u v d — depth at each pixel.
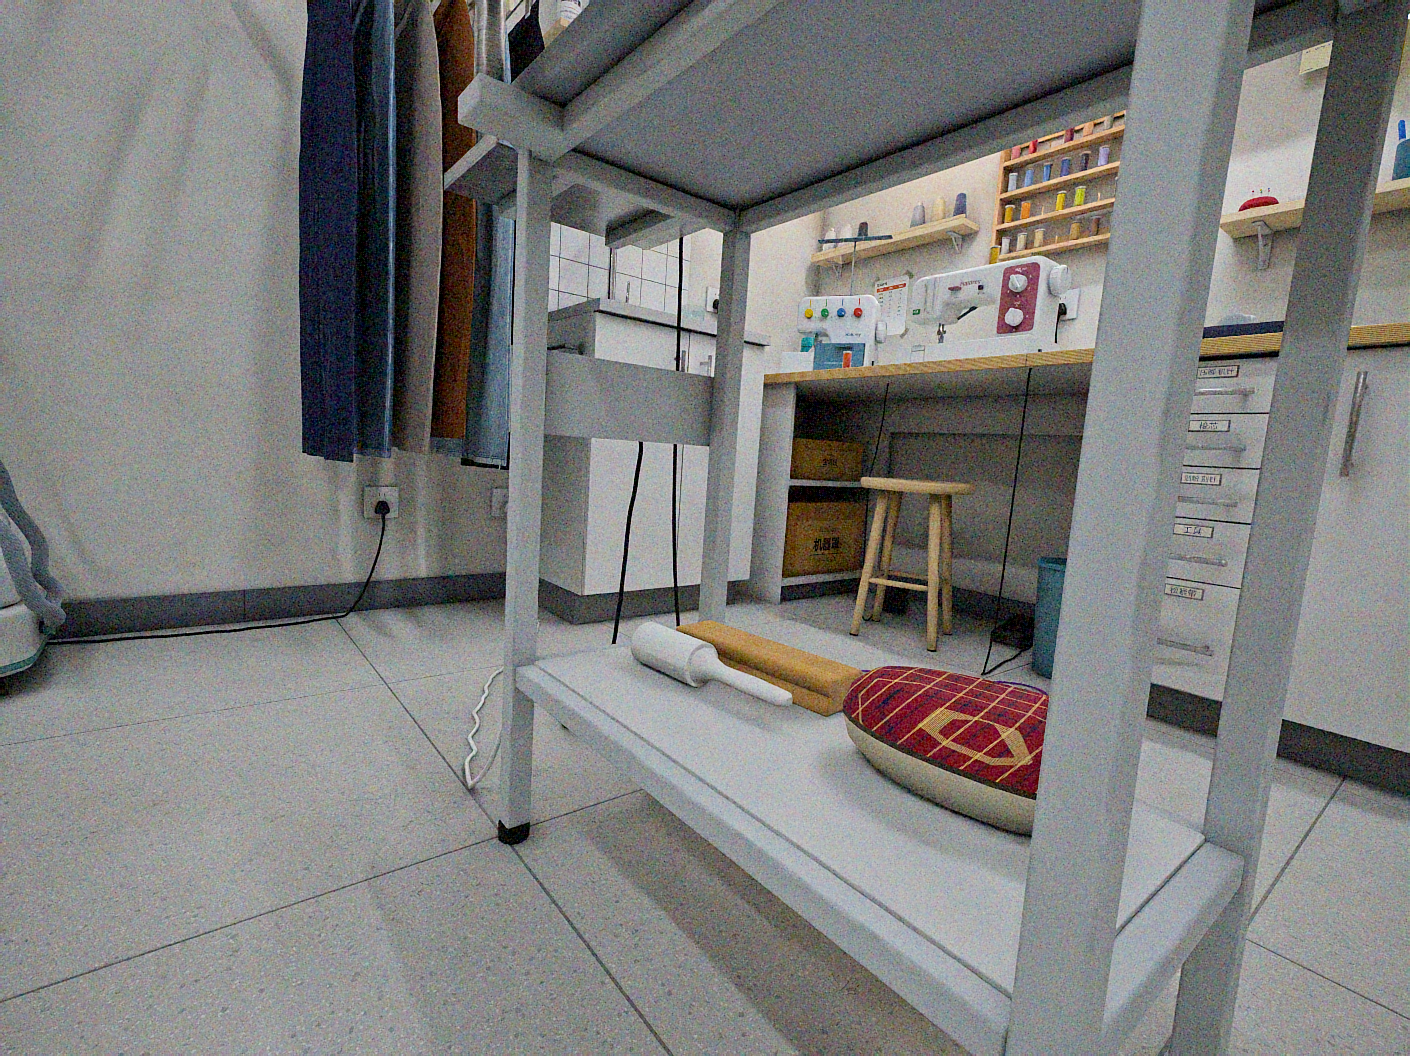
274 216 1.561
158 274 1.447
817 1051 0.545
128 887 0.686
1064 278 1.682
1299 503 0.447
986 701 0.506
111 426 1.431
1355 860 0.884
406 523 1.833
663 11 0.502
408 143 1.388
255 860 0.739
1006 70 0.549
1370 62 0.418
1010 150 2.072
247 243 1.536
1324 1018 0.617
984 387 1.892
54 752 0.948
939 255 2.288
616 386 0.838
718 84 0.596
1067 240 1.952
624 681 0.736
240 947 0.616
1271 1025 0.604
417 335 1.333
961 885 0.415
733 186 0.818
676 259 2.266
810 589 2.316
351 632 1.589
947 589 1.897
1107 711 0.270
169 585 1.528
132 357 1.438
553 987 0.591
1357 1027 0.609
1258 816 0.469
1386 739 1.064
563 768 0.988
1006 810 0.461
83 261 1.373
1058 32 0.499
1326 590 1.114
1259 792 0.467
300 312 1.525
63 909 0.651
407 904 0.684
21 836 0.759
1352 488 1.087
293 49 1.544
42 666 1.263
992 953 0.358
